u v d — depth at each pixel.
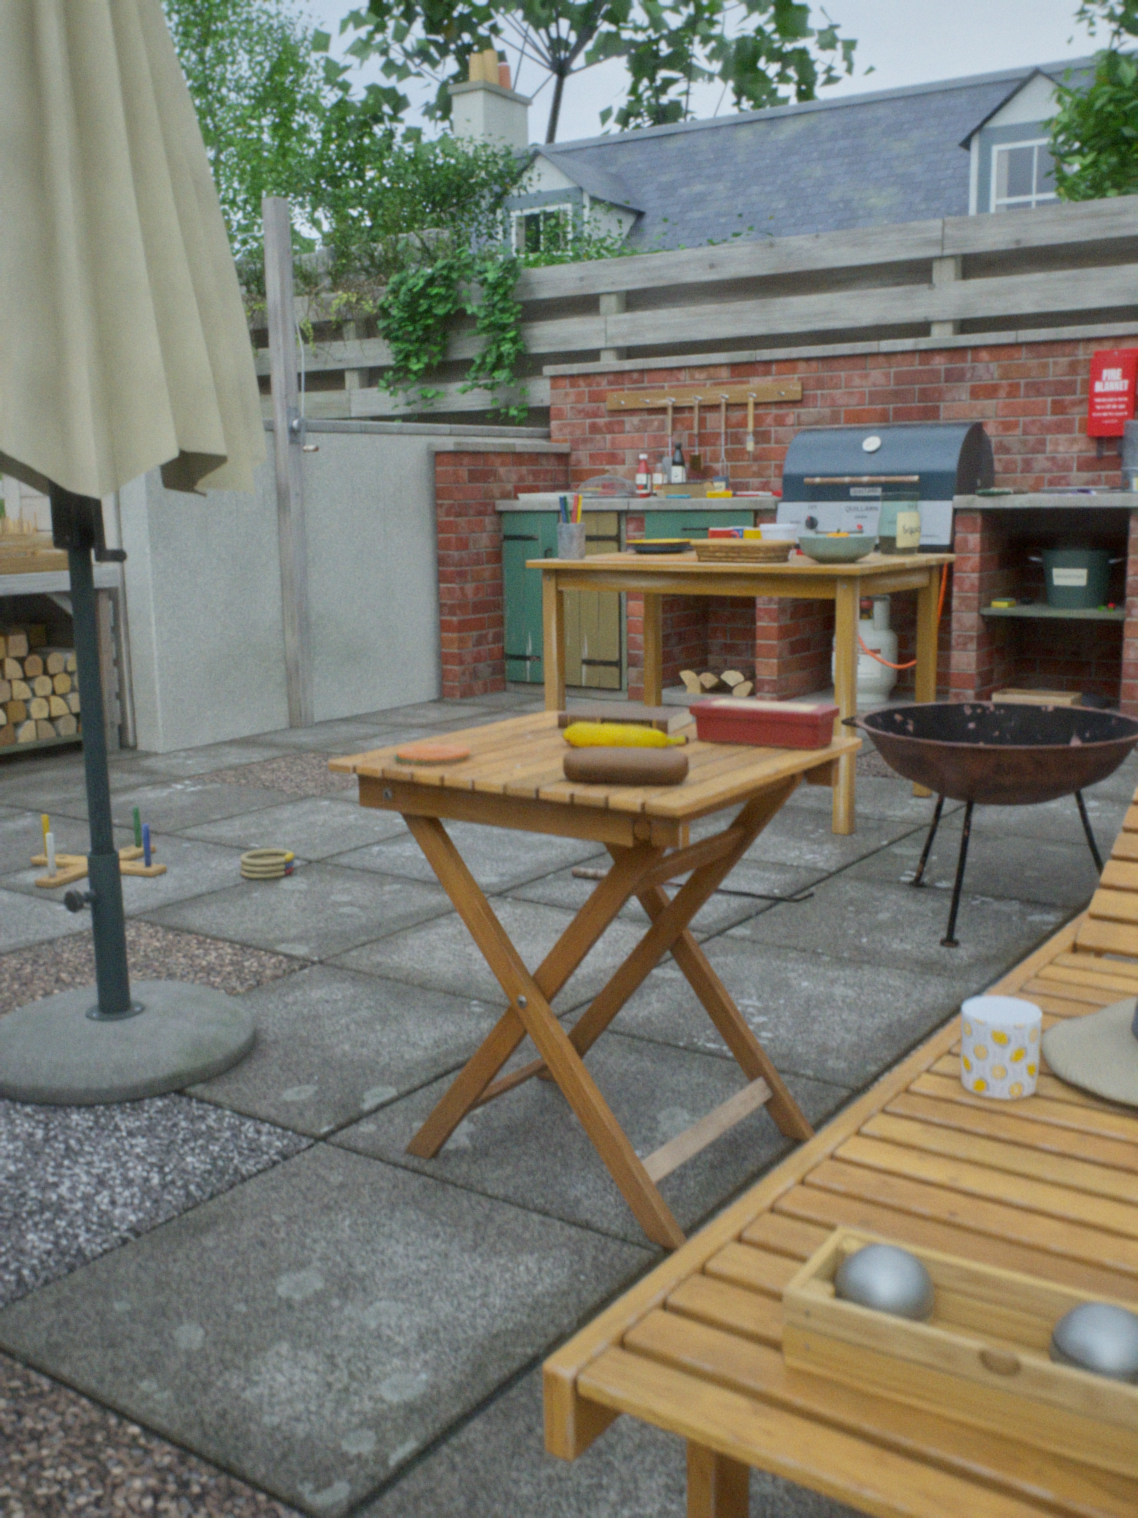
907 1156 1.399
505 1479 1.449
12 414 2.095
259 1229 1.946
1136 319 5.873
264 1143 2.202
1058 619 6.009
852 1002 2.757
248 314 8.316
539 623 6.811
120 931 2.520
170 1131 2.250
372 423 6.315
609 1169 1.913
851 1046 2.541
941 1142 1.427
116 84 2.134
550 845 4.001
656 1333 1.114
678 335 6.935
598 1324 1.124
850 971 2.932
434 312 7.493
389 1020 2.700
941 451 5.656
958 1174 1.361
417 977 2.939
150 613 5.460
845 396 6.381
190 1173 2.110
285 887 3.625
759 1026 2.643
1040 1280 1.067
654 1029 2.637
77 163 2.137
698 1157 2.130
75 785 4.945
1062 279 5.898
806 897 3.418
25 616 5.807
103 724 2.464
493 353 7.355
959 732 3.485
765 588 4.087
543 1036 1.941
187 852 3.995
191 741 5.665
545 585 4.503
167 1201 2.028
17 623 5.789
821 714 2.000
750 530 4.508
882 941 3.119
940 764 3.036
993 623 5.788
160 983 2.732
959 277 6.214
